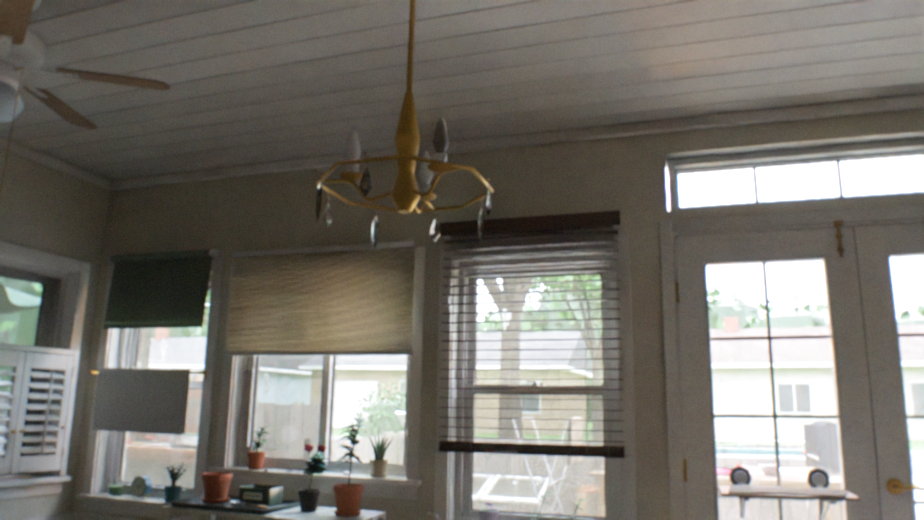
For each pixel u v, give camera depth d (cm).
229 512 286.5
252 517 281.1
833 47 244.6
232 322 359.7
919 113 279.6
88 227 396.4
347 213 357.0
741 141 300.8
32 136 342.1
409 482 310.6
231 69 270.7
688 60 257.5
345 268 344.8
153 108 308.0
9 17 184.7
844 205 281.8
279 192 373.5
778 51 248.8
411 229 343.3
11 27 190.2
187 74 275.1
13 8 180.6
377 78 277.2
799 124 294.4
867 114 286.2
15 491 340.2
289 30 241.4
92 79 223.3
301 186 369.7
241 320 358.1
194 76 276.8
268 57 260.9
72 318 382.4
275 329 349.8
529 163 330.6
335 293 343.6
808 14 224.3
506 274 313.7
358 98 295.9
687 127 306.6
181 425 352.1
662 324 295.4
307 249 352.5
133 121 322.7
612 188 315.0
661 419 287.4
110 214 410.2
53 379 376.5
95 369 389.1
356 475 326.2
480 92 288.4
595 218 303.1
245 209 378.4
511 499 647.0
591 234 308.1
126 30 241.6
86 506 369.8
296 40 248.2
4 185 345.3
